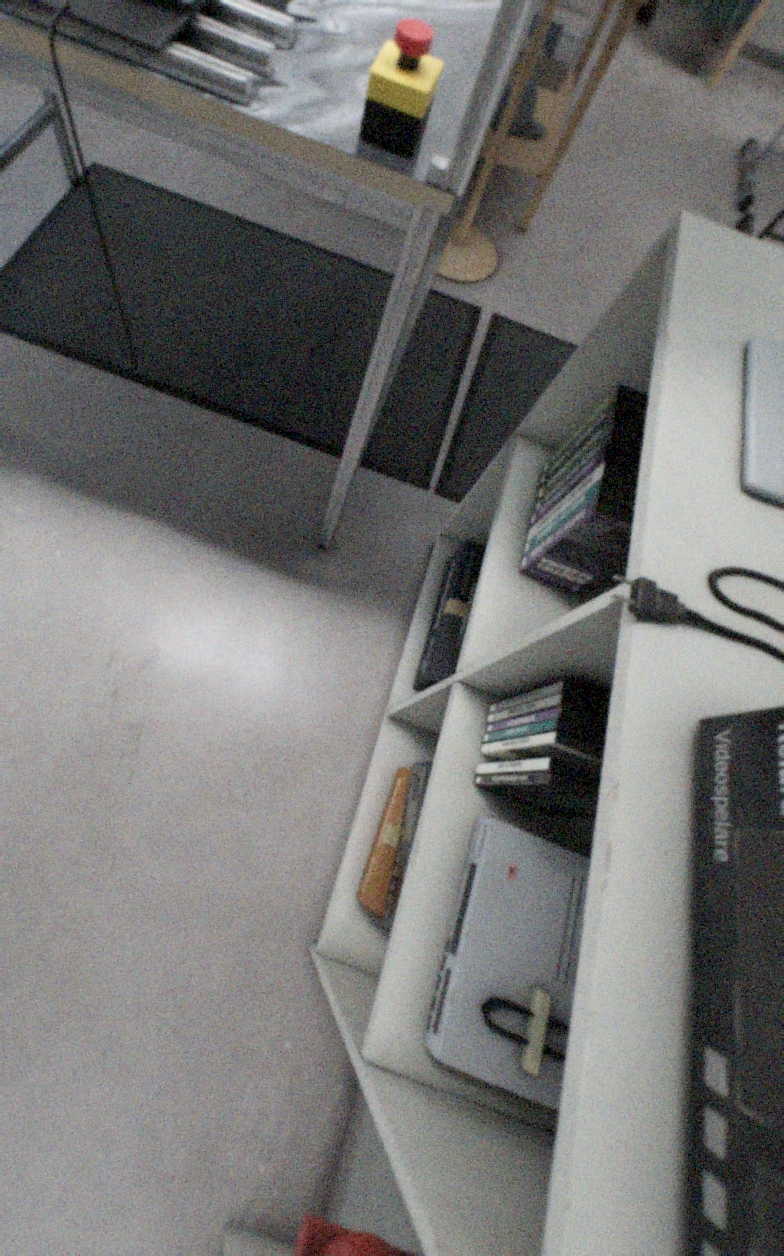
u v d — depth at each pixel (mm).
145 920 1022
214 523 1340
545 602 834
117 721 1142
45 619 1197
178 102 540
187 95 531
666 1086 293
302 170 571
